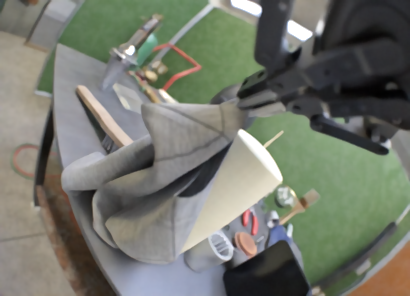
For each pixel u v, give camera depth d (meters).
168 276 0.163
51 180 0.623
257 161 0.121
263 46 0.060
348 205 0.726
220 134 0.099
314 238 0.801
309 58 0.054
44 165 0.510
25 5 0.687
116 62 0.325
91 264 0.521
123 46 0.313
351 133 0.072
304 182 0.857
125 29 0.926
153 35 0.900
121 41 0.990
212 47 1.135
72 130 0.204
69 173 0.137
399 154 1.819
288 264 0.164
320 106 0.072
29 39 1.166
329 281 0.632
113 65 0.329
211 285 0.193
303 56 0.059
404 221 0.500
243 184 0.126
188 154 0.100
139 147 0.140
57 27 1.368
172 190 0.133
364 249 0.590
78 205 0.144
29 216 0.538
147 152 0.142
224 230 0.334
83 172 0.135
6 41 0.726
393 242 0.522
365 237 0.644
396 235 0.519
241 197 0.131
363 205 0.679
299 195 0.865
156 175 0.103
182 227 0.100
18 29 0.897
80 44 0.780
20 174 0.606
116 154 0.141
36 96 1.030
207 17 1.168
